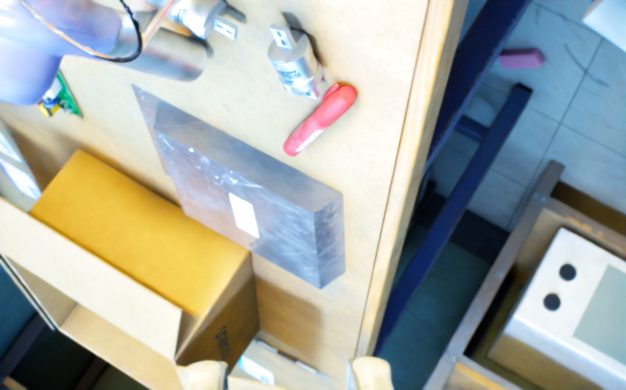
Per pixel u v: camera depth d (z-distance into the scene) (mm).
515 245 2110
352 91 642
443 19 531
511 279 2554
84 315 1329
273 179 853
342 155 741
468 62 1057
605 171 2122
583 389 2177
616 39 703
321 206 843
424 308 2517
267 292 1163
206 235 1063
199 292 1035
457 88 1043
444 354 2004
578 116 2014
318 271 901
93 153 1095
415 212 2578
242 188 833
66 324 1323
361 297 987
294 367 1408
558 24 1813
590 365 2043
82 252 961
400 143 677
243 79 728
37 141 1185
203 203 925
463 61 1058
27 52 562
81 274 988
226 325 1134
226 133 832
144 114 899
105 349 1309
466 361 2001
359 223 831
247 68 710
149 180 1060
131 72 838
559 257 2115
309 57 616
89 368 2384
